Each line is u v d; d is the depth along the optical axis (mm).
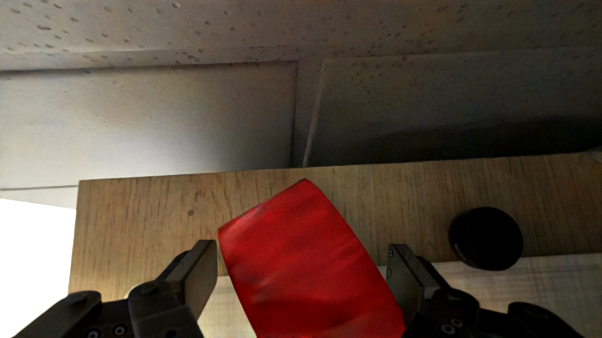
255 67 152
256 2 111
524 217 224
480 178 230
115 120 201
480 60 158
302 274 115
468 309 87
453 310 86
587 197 229
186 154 281
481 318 91
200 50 139
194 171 344
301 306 111
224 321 201
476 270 212
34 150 247
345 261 116
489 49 153
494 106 217
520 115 237
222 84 165
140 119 202
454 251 209
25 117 190
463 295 91
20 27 117
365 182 227
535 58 159
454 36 138
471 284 210
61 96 168
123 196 221
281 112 204
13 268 1054
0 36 121
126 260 211
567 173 232
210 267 130
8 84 154
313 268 116
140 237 215
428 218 222
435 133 266
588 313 207
